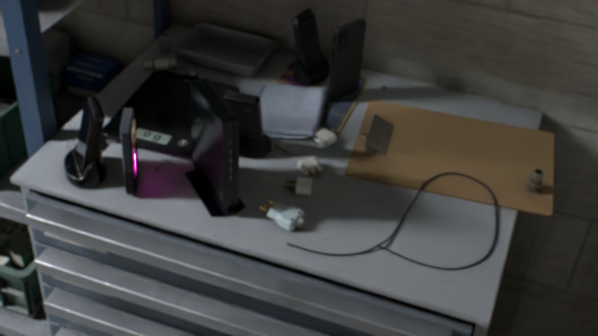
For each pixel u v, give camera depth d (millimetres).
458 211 1287
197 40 1630
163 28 1671
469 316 1121
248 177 1320
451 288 1157
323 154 1380
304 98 1494
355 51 1470
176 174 1315
